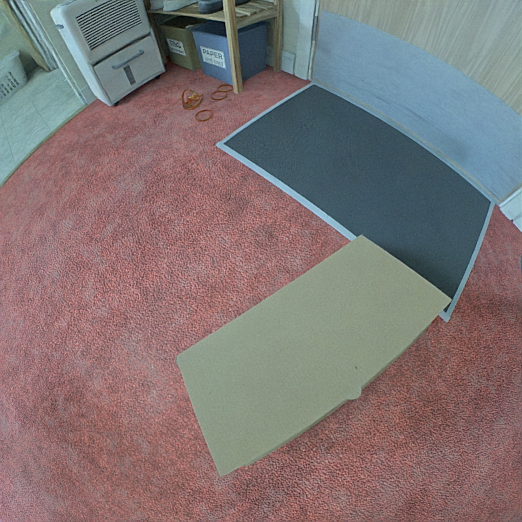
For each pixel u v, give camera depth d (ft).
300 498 1.444
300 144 2.504
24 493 1.251
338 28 2.086
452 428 1.571
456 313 1.905
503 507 1.202
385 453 1.546
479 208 2.270
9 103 3.532
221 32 2.719
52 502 1.272
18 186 2.491
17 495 1.225
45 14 1.519
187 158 2.472
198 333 1.882
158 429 1.622
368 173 2.379
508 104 1.473
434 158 2.493
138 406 1.677
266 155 2.449
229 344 1.519
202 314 1.932
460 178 2.405
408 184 2.344
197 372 1.436
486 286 1.982
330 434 1.620
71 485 1.371
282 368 1.320
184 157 2.479
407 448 1.547
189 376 1.429
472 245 2.114
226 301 1.967
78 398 1.667
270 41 2.794
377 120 2.681
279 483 1.492
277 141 2.519
